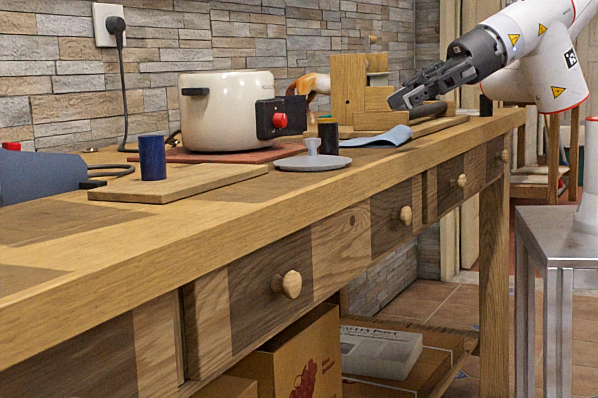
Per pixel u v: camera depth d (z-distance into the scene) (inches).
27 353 19.69
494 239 81.32
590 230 54.45
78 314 21.25
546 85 45.97
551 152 166.45
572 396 86.60
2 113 50.73
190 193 33.50
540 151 238.38
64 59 55.31
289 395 51.66
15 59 51.41
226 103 45.97
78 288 21.19
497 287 82.16
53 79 54.45
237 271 30.73
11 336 19.19
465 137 58.97
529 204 197.38
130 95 61.97
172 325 26.88
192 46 69.57
